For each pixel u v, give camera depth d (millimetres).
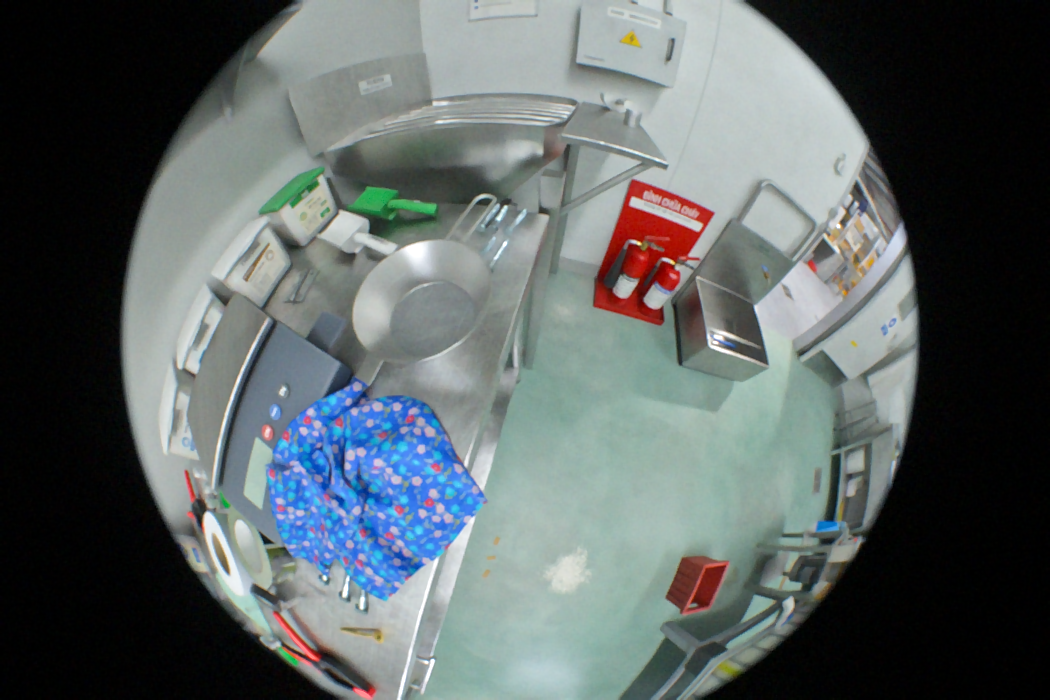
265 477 129
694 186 747
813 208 415
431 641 354
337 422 187
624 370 1160
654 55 305
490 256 345
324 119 317
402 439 189
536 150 344
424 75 536
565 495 880
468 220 391
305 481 155
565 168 912
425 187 525
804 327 1356
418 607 127
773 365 1158
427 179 467
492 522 820
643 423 1027
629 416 1046
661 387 1113
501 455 965
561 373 1151
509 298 308
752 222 720
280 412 165
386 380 251
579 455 965
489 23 354
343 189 545
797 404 986
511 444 989
